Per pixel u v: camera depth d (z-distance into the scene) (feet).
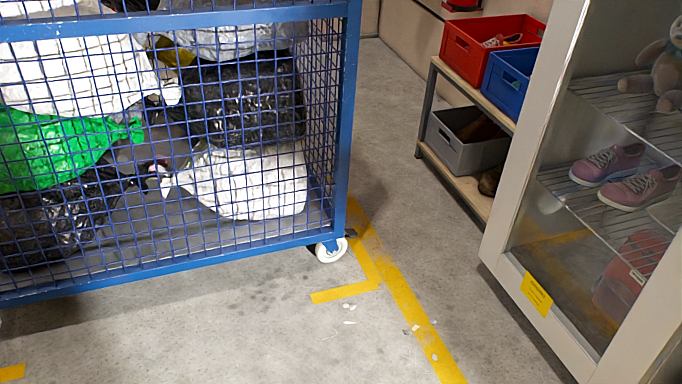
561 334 5.098
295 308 5.890
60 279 5.197
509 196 5.504
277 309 5.866
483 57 6.378
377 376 5.262
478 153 7.354
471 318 5.905
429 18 10.072
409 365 5.382
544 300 5.251
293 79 4.661
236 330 5.615
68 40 4.032
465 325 5.823
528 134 5.051
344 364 5.352
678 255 3.746
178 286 6.057
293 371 5.258
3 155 4.165
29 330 5.482
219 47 4.696
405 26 11.043
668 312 3.906
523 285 5.537
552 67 4.598
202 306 5.846
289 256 6.532
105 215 5.519
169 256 5.512
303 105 4.875
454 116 8.061
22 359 5.210
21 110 4.223
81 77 4.031
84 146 4.830
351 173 8.002
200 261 5.538
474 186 7.344
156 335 5.513
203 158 5.701
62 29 3.758
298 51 11.542
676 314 3.845
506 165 5.461
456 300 6.104
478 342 5.651
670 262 3.817
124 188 5.718
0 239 4.818
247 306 5.878
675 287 3.814
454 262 6.597
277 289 6.097
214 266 6.334
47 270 5.273
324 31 11.900
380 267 6.462
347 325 5.741
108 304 5.801
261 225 5.970
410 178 7.977
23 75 3.947
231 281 6.159
